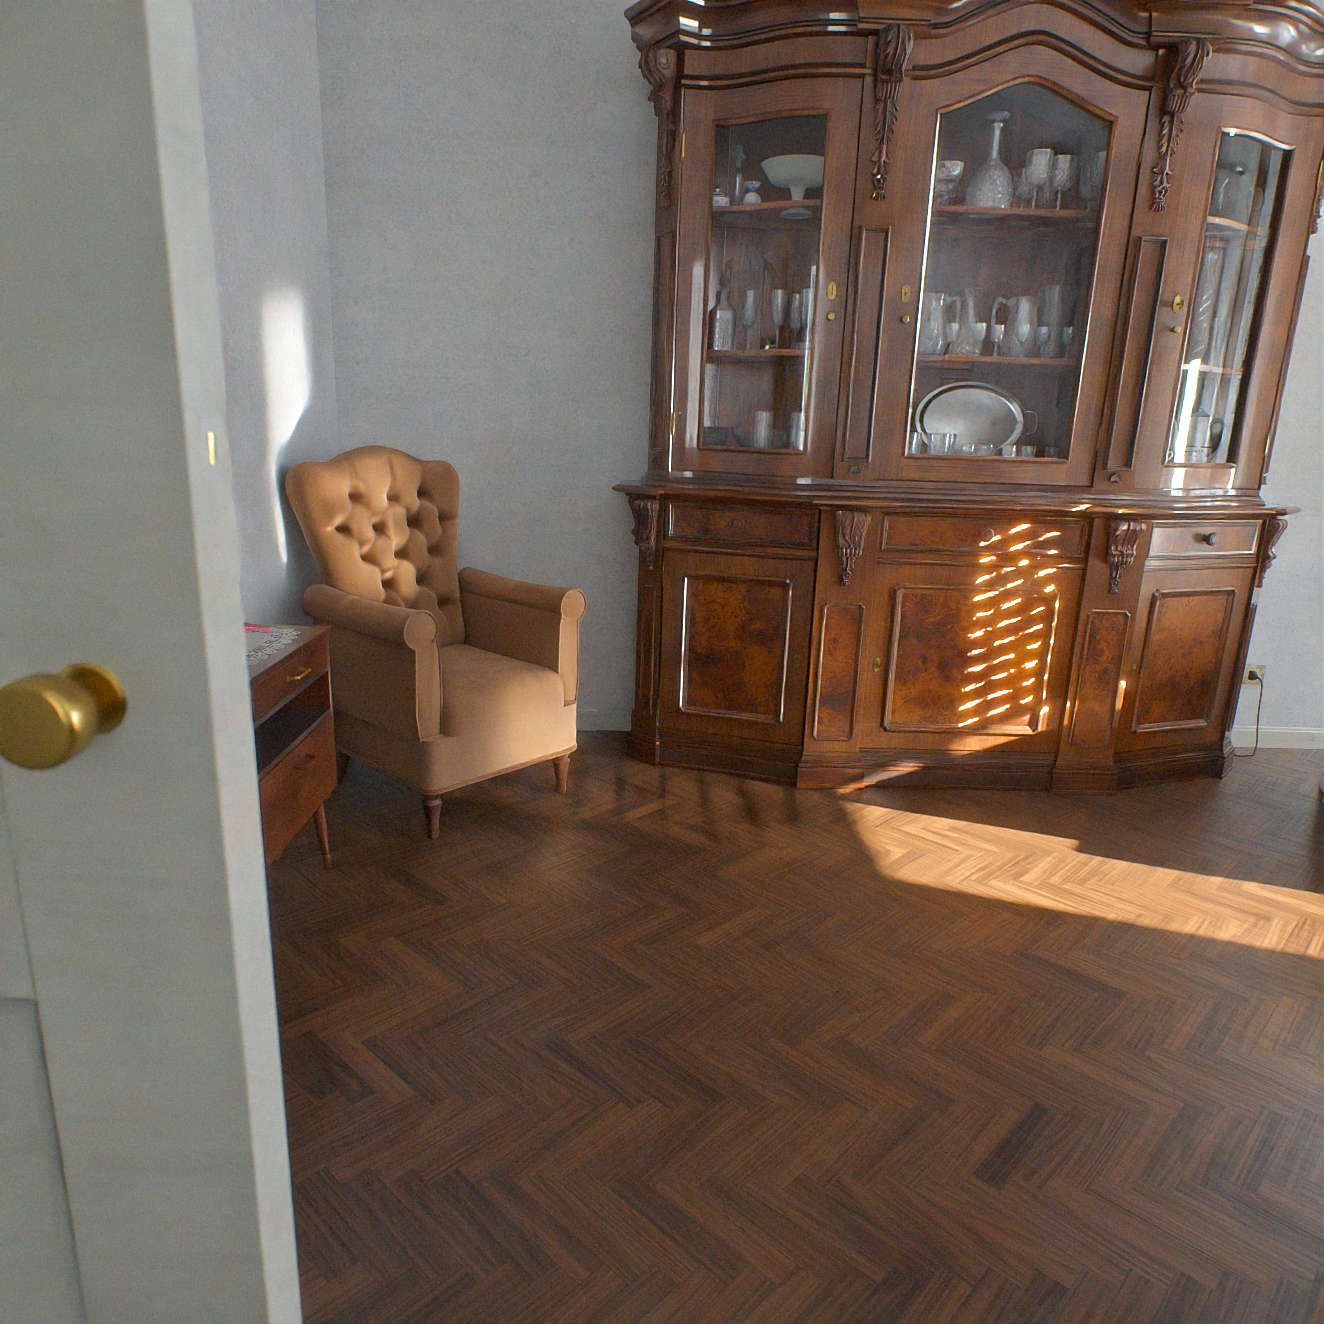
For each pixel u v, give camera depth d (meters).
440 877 2.499
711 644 3.222
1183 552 3.118
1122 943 2.288
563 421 3.417
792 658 3.146
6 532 0.437
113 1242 0.542
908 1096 1.738
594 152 3.191
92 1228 0.540
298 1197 1.470
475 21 3.084
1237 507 3.118
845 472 3.015
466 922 2.282
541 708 2.873
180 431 0.424
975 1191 1.526
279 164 2.802
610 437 3.435
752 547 3.099
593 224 3.249
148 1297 0.552
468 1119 1.645
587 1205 1.474
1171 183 2.814
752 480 3.075
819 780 3.193
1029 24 2.705
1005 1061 1.844
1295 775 3.482
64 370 0.418
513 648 3.089
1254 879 2.645
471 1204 1.468
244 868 0.499
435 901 2.375
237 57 2.497
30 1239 0.556
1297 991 2.113
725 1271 1.367
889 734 3.197
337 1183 1.499
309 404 3.110
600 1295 1.323
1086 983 2.116
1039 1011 2.008
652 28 2.880
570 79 3.133
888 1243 1.423
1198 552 3.141
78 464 0.429
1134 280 2.867
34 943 0.493
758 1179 1.536
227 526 0.466
